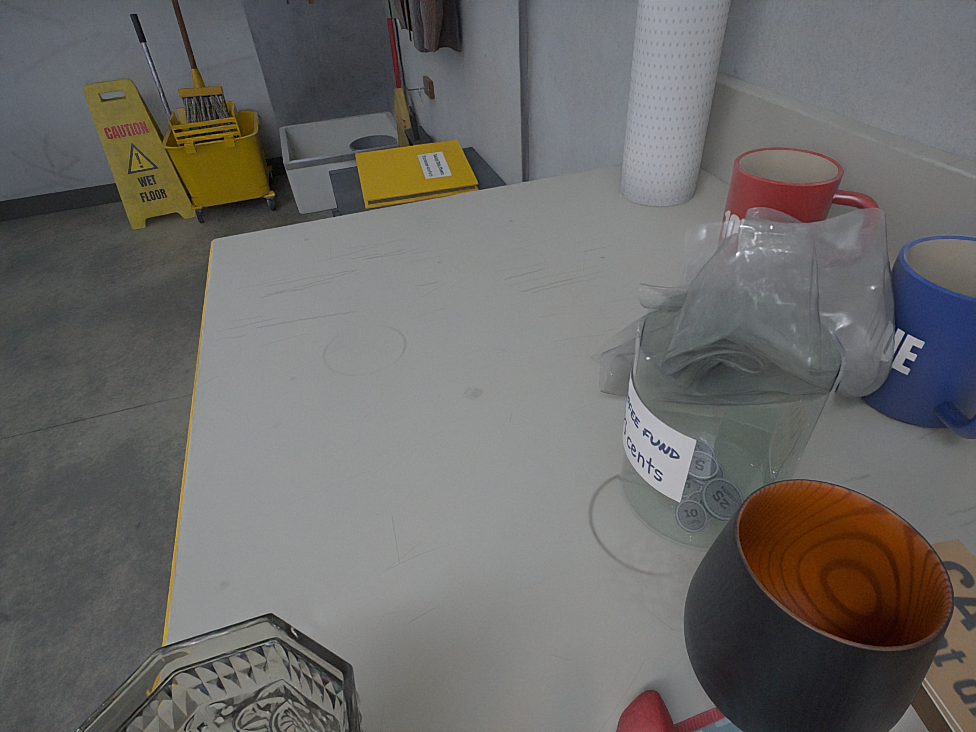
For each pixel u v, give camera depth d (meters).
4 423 1.746
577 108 1.020
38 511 1.478
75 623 1.238
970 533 0.301
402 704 0.252
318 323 0.483
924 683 0.232
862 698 0.180
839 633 0.246
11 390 1.867
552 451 0.360
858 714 0.184
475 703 0.250
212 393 0.420
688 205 0.618
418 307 0.493
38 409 1.788
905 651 0.169
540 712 0.246
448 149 1.588
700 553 0.300
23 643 1.210
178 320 2.135
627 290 0.496
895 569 0.214
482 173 1.562
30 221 2.915
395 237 0.597
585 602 0.283
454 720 0.246
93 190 2.981
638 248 0.552
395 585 0.295
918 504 0.316
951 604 0.179
